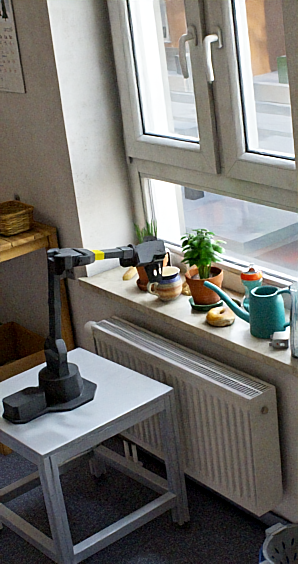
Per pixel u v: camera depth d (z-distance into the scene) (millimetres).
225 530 2937
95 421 2676
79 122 3235
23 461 3481
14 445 2662
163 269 3120
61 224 3438
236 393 2630
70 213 3359
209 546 2870
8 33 3315
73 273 3472
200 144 2975
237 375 2740
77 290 3494
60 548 2651
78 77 3192
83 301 3482
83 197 3313
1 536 3044
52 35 3095
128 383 2873
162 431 2860
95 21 3182
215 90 2867
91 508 3143
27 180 3552
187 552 2855
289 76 2265
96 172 3322
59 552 2678
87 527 3042
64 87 3168
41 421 2712
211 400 2754
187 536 2932
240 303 2955
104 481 3291
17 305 3976
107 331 3138
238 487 2773
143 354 2992
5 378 3529
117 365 2999
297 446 2695
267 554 2363
